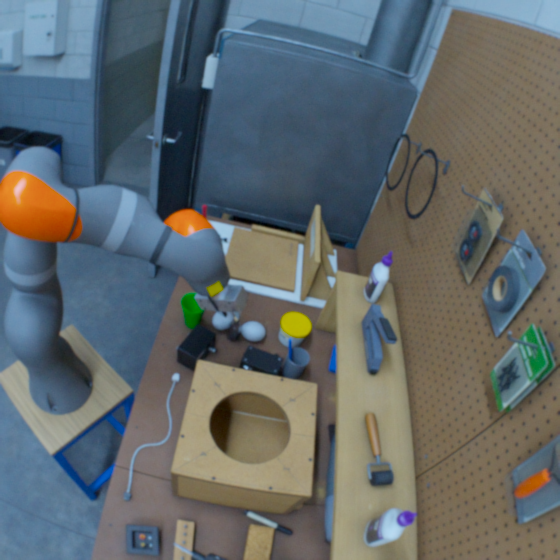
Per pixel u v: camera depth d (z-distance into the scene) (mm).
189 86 2057
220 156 1606
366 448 800
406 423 865
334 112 1424
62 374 1012
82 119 2673
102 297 2331
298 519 891
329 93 1371
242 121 1487
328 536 815
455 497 593
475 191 802
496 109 727
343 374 937
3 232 2506
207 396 871
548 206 535
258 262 1528
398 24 1257
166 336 1224
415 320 1002
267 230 1664
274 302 1435
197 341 1147
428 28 1266
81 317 2183
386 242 1371
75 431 1059
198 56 2010
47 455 1543
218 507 875
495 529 450
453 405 714
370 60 1417
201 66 2166
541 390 473
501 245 671
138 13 2905
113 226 713
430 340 892
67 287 2313
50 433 1025
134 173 3404
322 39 1816
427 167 1108
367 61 1293
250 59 1301
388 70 1303
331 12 2034
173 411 1046
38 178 595
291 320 1288
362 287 1182
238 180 1681
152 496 853
